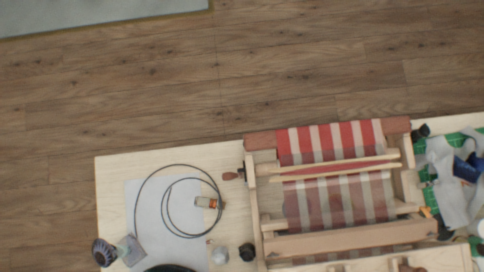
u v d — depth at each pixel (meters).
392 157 1.014
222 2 2.084
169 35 2.054
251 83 2.000
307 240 0.914
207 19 2.067
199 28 2.058
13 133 1.970
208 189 1.187
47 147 1.954
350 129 1.041
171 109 1.981
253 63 2.019
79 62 2.034
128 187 1.191
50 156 1.946
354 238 0.916
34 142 1.960
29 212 1.896
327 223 0.996
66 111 1.987
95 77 2.018
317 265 0.812
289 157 1.028
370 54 2.020
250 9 2.074
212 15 2.071
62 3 2.099
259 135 1.042
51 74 2.025
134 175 1.198
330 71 2.006
